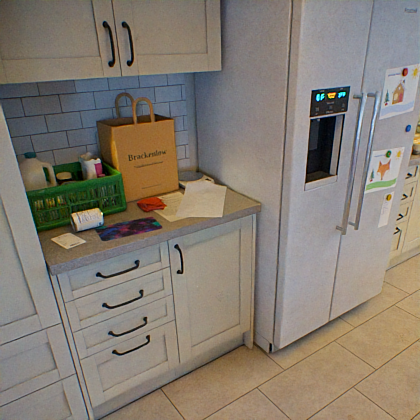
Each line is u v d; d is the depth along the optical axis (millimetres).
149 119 1983
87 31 1431
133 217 1733
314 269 2083
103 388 1797
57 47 1395
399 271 3109
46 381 1585
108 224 1670
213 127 2046
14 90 1643
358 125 1756
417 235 3094
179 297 1846
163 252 1689
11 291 1368
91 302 1584
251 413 1954
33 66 1368
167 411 1964
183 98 2105
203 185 2037
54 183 1734
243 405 1996
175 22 1604
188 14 1623
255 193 1937
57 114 1774
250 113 1788
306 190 1802
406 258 3262
